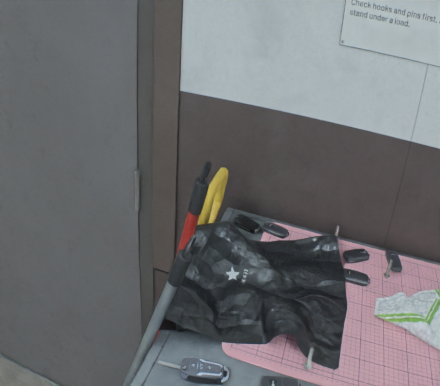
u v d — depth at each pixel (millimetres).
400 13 862
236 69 1039
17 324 1810
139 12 1061
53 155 1345
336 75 965
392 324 855
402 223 1046
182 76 1093
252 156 1115
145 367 730
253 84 1040
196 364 724
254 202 1165
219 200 1082
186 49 1061
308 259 1013
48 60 1211
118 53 1128
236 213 1176
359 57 931
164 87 1114
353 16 899
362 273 967
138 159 1236
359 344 805
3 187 1490
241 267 946
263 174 1125
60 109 1265
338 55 946
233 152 1129
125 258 1409
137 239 1359
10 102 1323
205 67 1063
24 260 1608
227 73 1051
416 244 1054
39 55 1215
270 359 764
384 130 975
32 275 1626
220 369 720
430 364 766
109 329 1586
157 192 1250
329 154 1044
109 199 1334
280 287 919
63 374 1835
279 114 1048
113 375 1699
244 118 1082
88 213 1388
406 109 939
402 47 888
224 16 997
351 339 815
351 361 769
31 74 1252
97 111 1223
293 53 979
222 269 939
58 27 1157
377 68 927
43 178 1399
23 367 1946
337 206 1089
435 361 773
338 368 754
